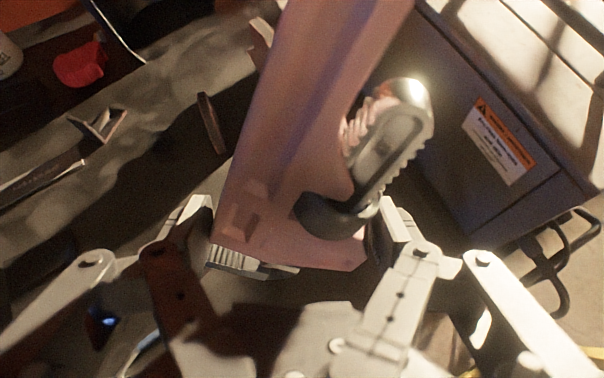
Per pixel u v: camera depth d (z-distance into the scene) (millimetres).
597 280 1292
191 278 90
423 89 94
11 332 76
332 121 89
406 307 83
